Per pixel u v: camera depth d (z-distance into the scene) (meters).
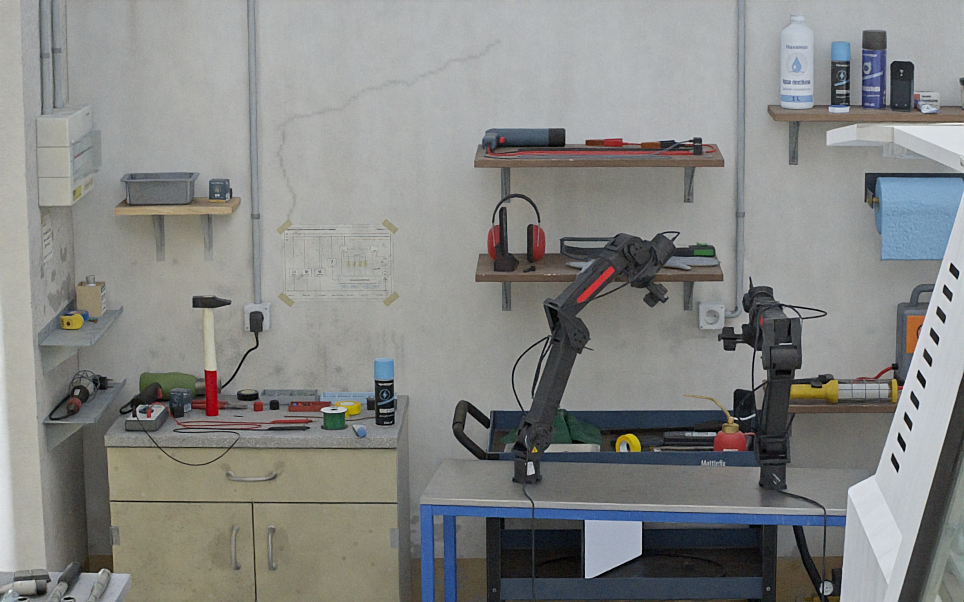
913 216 5.973
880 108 5.972
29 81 5.666
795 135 6.025
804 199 6.138
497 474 5.640
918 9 6.033
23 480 5.792
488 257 6.093
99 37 6.093
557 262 6.015
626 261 5.595
